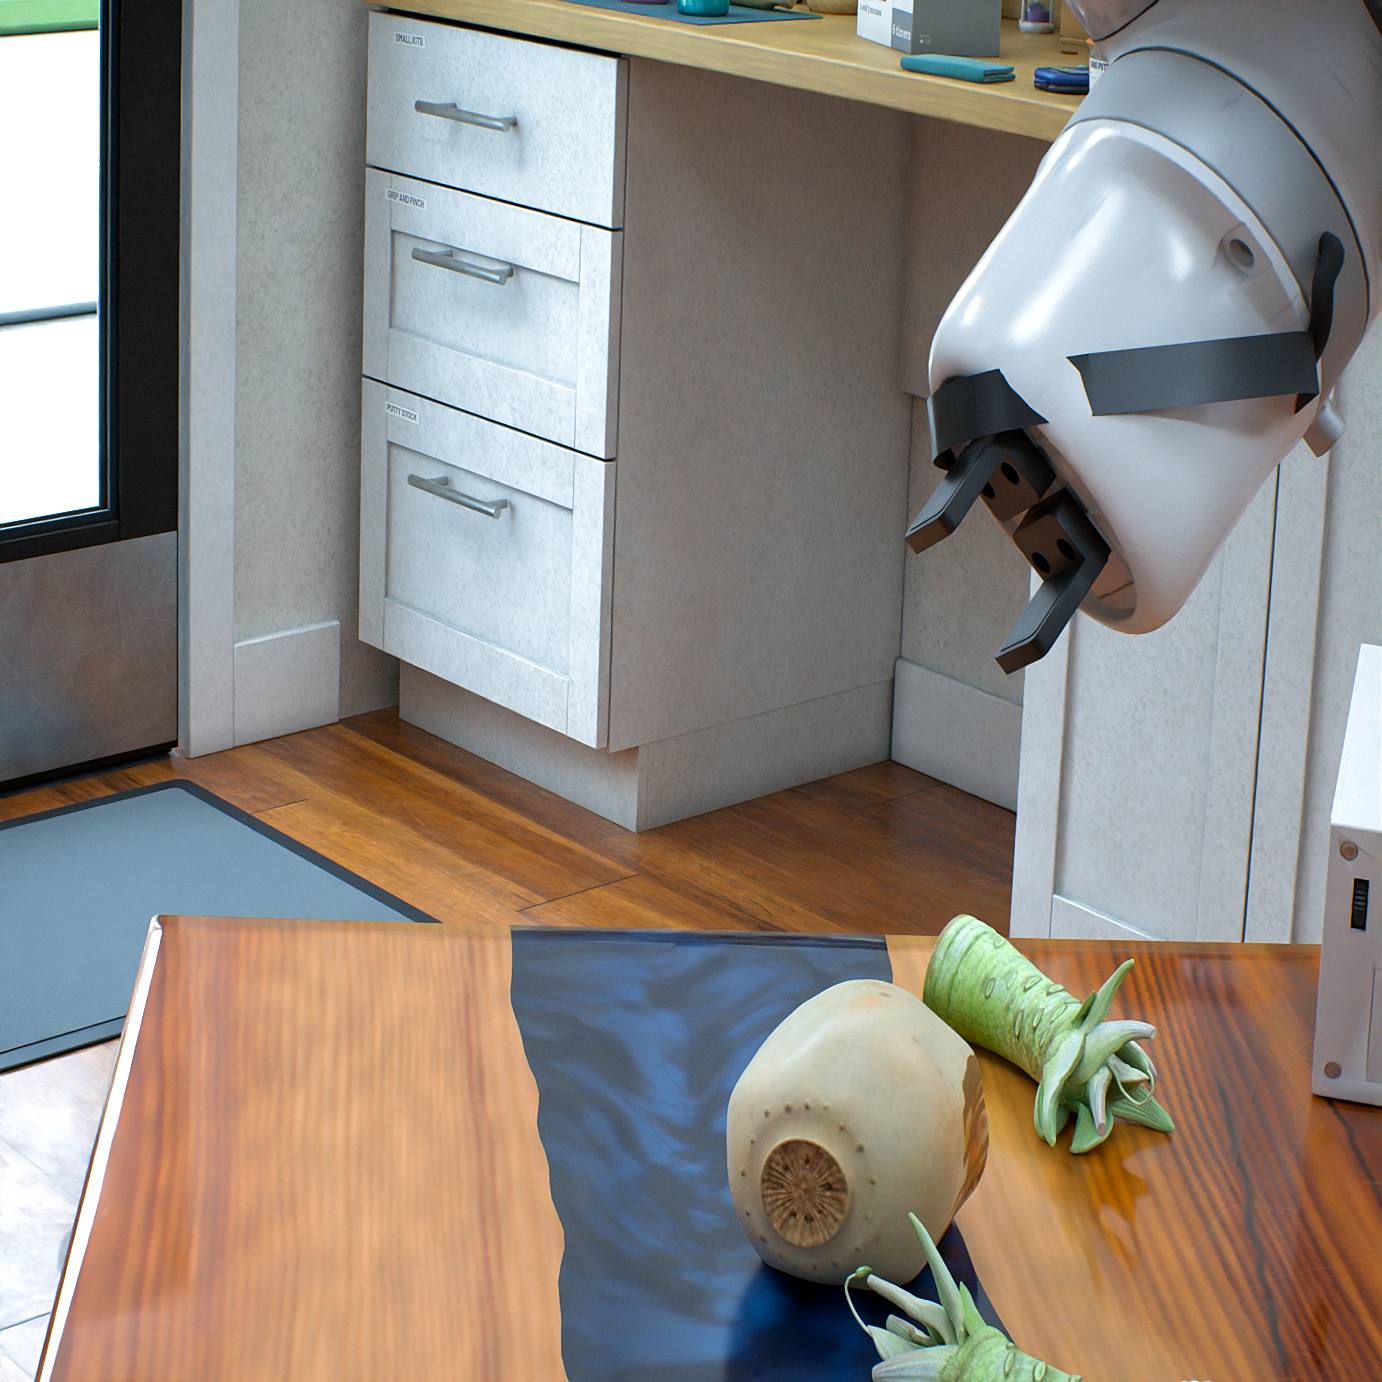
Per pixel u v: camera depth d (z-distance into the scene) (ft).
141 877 11.545
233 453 12.703
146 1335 2.770
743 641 12.553
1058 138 2.205
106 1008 10.438
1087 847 10.224
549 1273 2.927
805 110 12.244
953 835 12.510
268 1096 3.242
